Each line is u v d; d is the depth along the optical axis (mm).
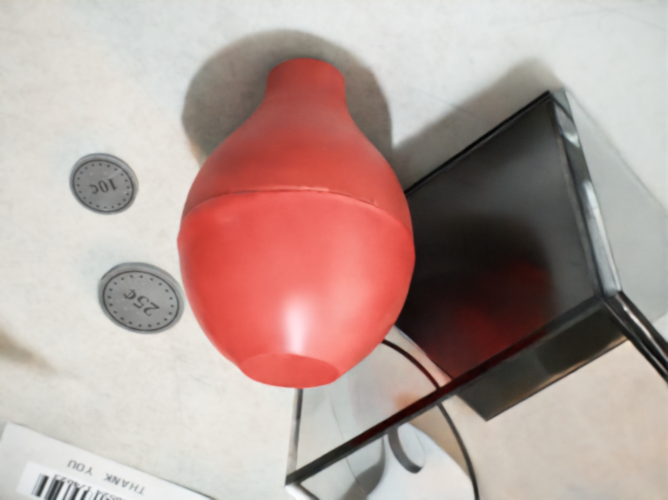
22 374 299
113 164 251
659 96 233
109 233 266
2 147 252
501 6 222
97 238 267
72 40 233
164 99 241
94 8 228
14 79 240
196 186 204
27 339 291
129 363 294
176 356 291
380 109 240
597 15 222
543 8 222
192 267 198
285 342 191
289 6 225
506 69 232
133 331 284
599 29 224
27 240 269
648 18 221
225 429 308
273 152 196
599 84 232
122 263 272
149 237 266
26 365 297
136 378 297
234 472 320
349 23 227
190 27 230
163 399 302
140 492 328
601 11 221
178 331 285
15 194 260
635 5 220
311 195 191
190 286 201
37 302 282
